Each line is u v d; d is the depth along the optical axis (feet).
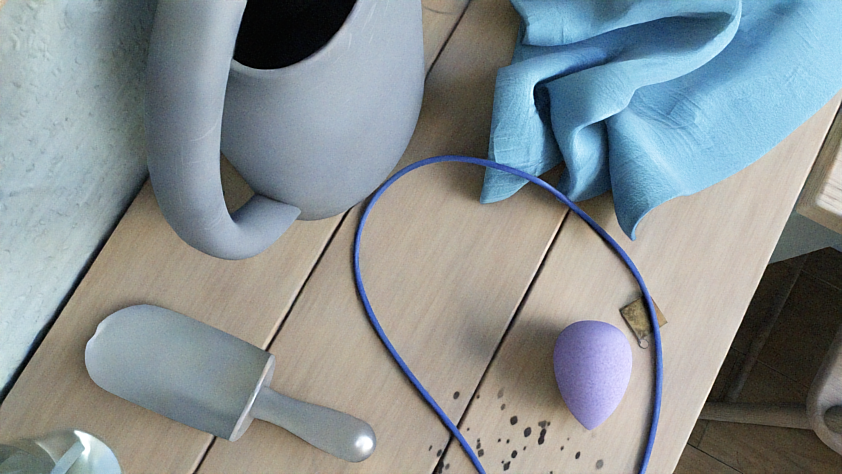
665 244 1.243
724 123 1.272
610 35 1.315
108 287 1.231
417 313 1.219
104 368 1.169
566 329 1.127
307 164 0.963
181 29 0.652
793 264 3.213
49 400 1.191
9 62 0.858
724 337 1.209
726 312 1.218
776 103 1.270
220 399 1.171
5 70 0.859
